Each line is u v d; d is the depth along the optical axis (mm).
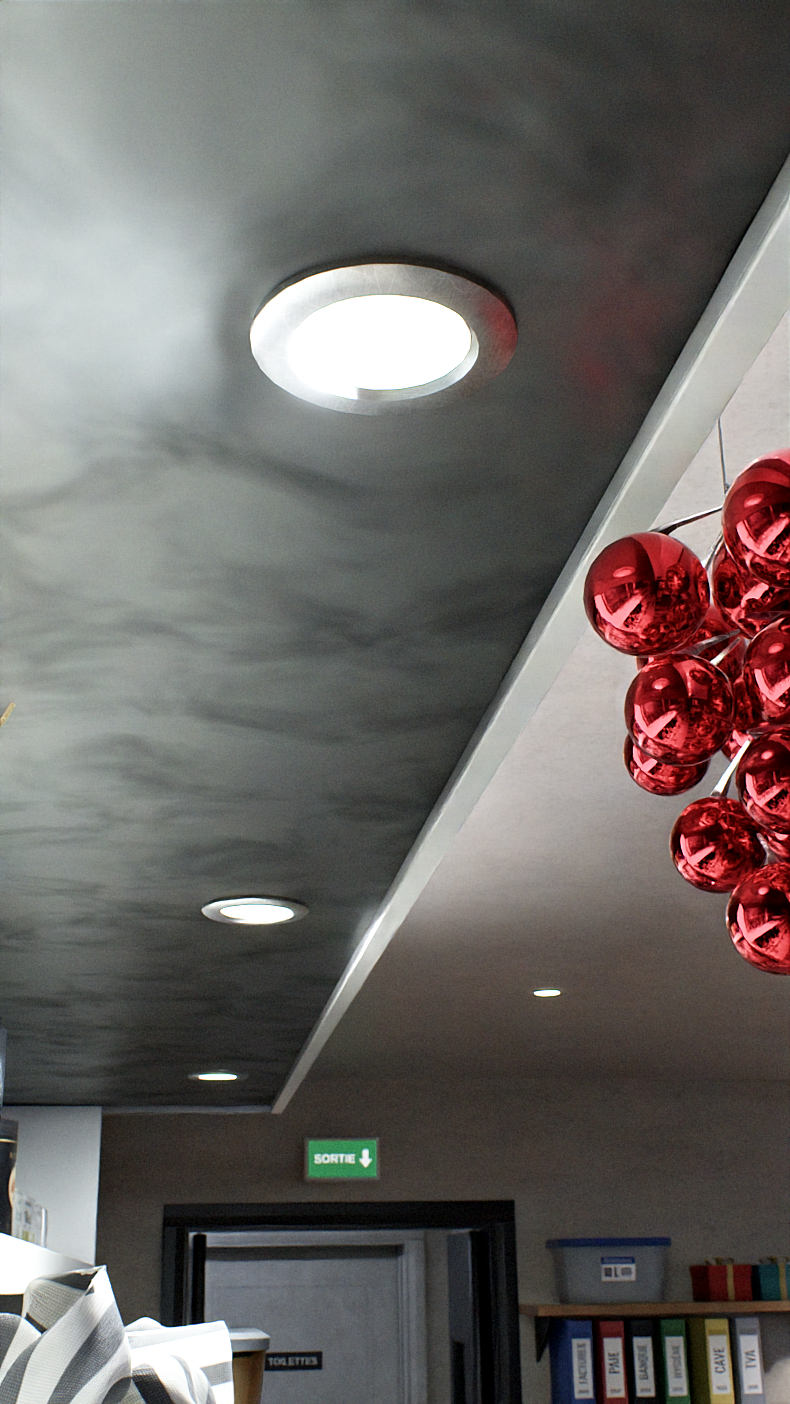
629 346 507
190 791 951
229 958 1432
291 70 389
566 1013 3766
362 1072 4738
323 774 924
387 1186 4787
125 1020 1750
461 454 571
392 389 524
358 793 960
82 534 626
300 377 511
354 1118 4843
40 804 971
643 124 410
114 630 717
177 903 1225
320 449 566
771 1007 3732
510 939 2949
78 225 445
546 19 375
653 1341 4479
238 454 568
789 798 492
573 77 393
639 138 415
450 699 809
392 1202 4756
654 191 435
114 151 416
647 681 539
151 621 709
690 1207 4886
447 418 547
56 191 431
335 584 674
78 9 370
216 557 648
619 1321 4486
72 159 419
